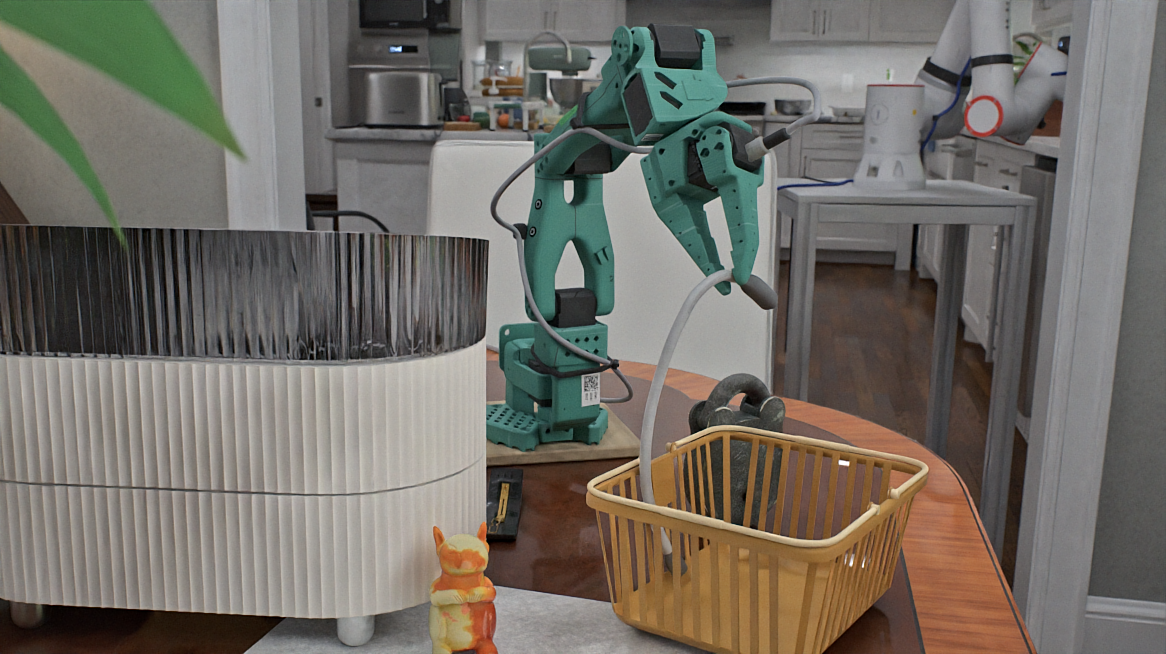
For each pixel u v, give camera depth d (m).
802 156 6.742
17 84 0.198
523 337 0.953
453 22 7.021
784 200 2.297
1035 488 2.076
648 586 0.632
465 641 0.562
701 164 0.656
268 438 0.548
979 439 3.440
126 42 0.158
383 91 3.766
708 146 0.645
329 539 0.556
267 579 0.561
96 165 2.309
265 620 0.615
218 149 2.245
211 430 0.549
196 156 2.258
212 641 0.591
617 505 0.567
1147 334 1.950
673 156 0.660
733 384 0.731
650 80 0.662
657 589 0.570
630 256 1.451
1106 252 1.923
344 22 7.185
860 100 7.198
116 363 0.547
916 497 0.814
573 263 1.459
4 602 0.633
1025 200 2.130
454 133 3.648
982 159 4.501
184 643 0.589
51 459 0.559
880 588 0.648
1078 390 1.980
